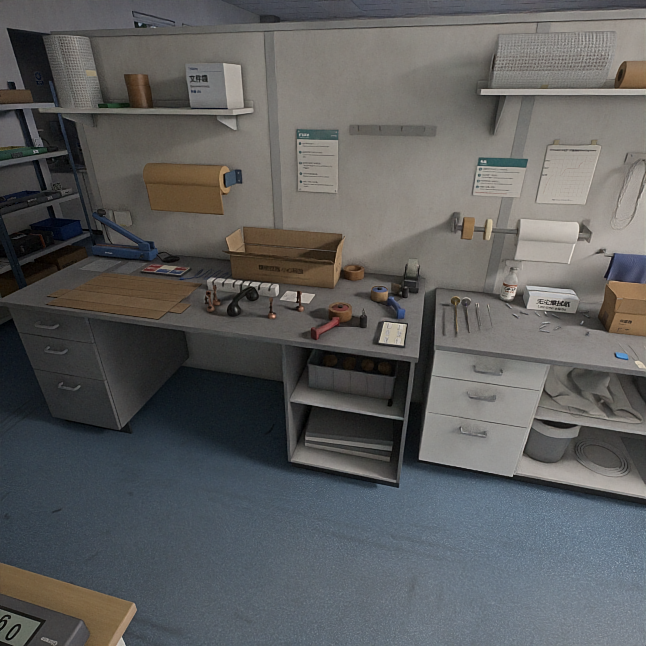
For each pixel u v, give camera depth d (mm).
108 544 1848
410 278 2191
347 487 2110
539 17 1654
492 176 1961
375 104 1944
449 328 1895
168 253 2544
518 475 2124
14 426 2496
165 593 1668
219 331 1783
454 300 2062
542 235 1887
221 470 2205
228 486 2116
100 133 2349
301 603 1635
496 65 1607
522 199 1978
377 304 1995
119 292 2109
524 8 7648
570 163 1860
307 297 2062
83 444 2368
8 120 3711
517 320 1959
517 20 1674
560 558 1789
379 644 1514
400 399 1964
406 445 2357
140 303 2000
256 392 2770
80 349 2103
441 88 1850
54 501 2041
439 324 1928
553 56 1606
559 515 1969
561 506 2011
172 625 1569
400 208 2136
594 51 1665
